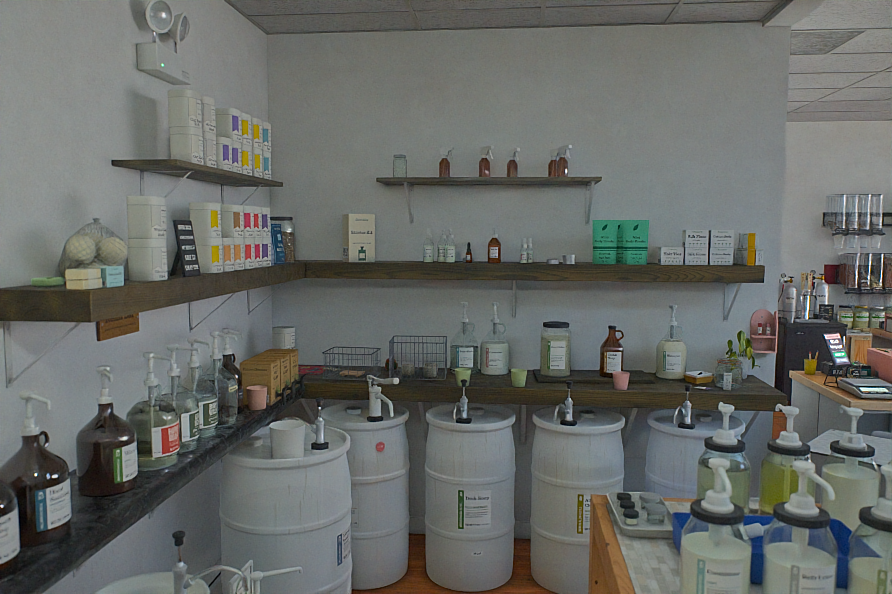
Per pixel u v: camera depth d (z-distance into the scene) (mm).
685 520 2069
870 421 3952
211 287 2765
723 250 3767
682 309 4097
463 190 4163
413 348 4277
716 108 3980
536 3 3638
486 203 4156
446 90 4122
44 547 1812
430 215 4196
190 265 2640
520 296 4184
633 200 4070
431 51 4111
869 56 5019
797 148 7889
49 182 2264
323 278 4295
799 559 1642
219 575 3580
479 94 4105
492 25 4023
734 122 3977
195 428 2634
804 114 7431
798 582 1589
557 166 3886
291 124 4231
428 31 4103
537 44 4048
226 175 3030
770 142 3967
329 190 4243
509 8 3706
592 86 4038
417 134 4161
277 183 3662
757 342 4062
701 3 3609
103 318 2042
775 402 3573
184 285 2539
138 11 2780
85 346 2466
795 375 4283
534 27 4033
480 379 3924
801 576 1586
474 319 4224
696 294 4081
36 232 2206
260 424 3152
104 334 2550
